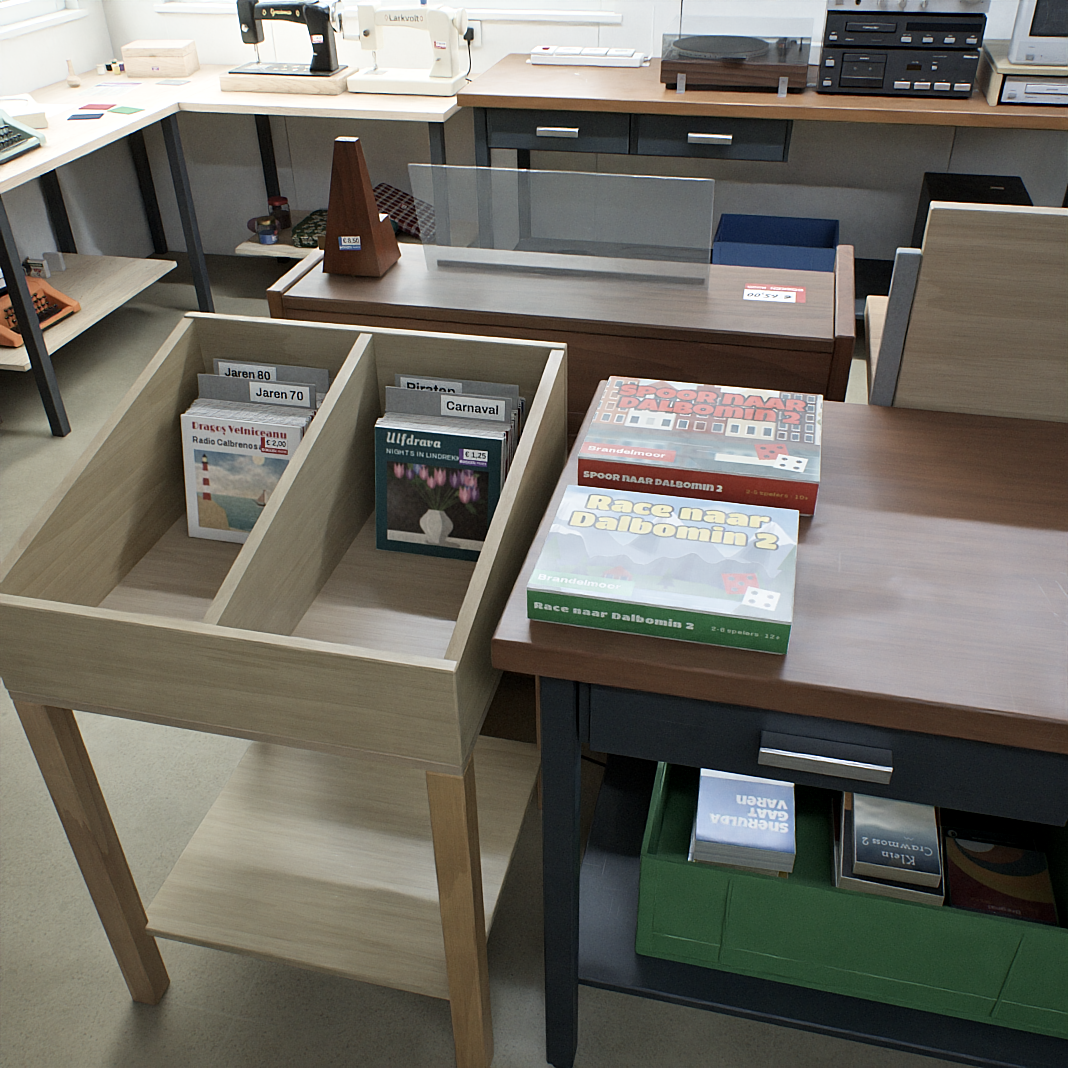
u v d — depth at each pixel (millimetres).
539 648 1053
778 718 1068
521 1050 1592
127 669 1217
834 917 1373
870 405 1460
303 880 1661
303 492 1354
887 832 1499
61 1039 1618
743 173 3794
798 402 1361
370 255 1845
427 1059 1583
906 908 1328
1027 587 1118
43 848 1917
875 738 1053
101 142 3151
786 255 3456
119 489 1443
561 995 1454
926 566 1152
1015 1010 1393
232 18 3909
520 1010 1645
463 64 3809
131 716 1265
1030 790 1044
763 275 1852
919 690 992
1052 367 1383
